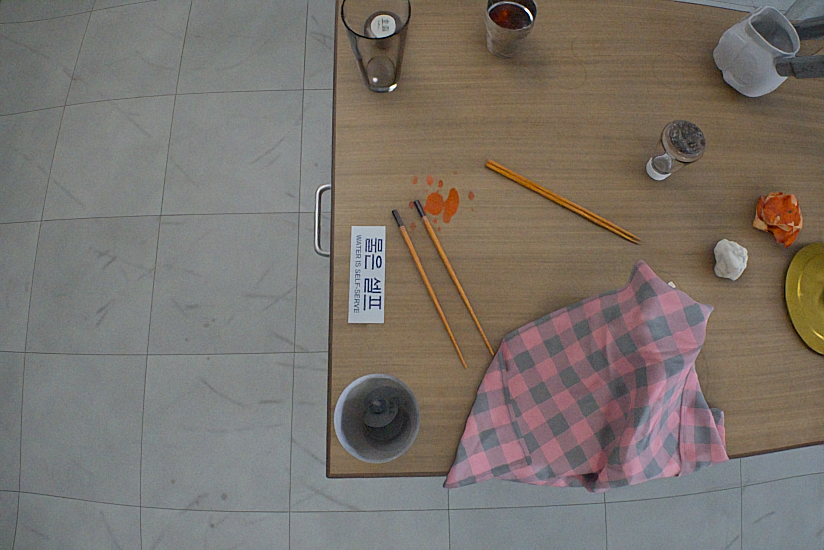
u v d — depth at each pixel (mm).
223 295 1534
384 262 768
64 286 1538
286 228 1586
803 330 734
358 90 838
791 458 1417
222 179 1624
